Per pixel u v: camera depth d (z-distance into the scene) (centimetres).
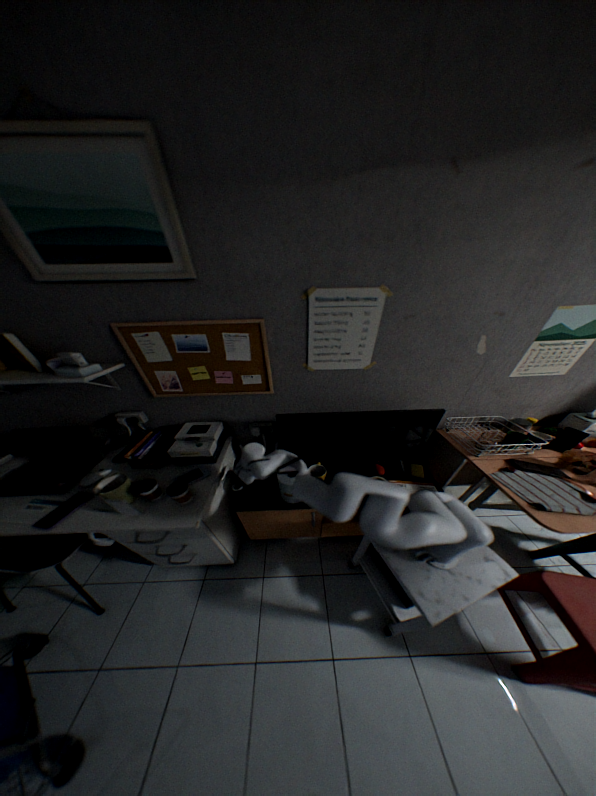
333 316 78.7
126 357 87.8
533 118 50.6
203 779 62.5
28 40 42.5
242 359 87.6
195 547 91.0
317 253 66.6
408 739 67.4
